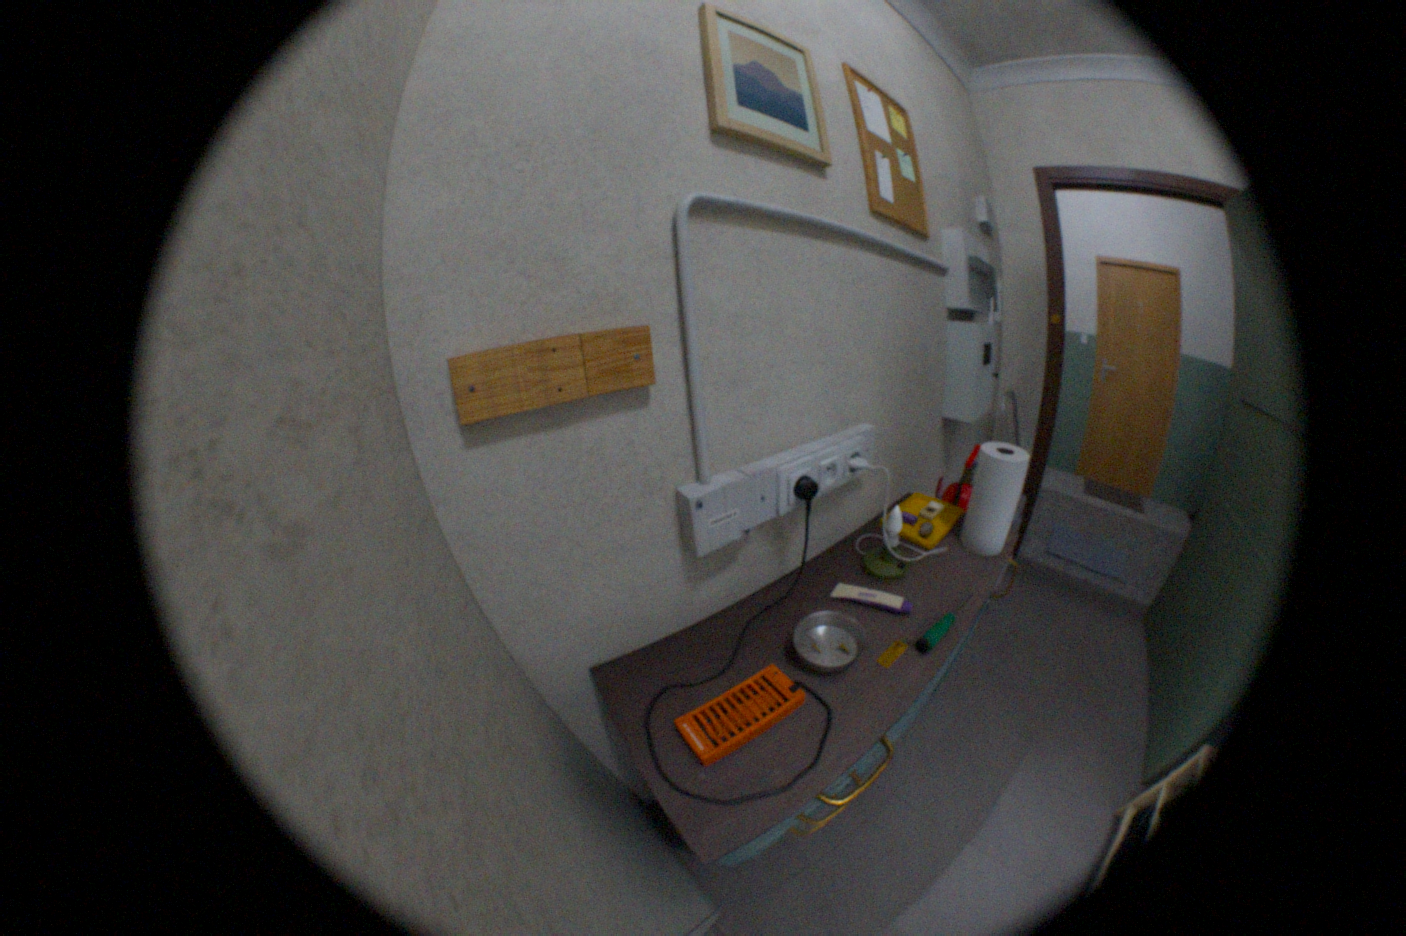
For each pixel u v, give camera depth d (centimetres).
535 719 30.9
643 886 16.6
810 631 48.4
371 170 13.4
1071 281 178.6
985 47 51.2
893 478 81.8
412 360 24.9
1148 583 81.0
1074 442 212.0
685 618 52.9
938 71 66.2
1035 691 71.3
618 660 46.0
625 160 31.0
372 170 13.6
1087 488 186.4
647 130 30.9
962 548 62.1
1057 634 89.9
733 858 27.3
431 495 28.6
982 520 57.2
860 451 60.9
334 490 11.4
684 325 40.0
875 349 64.6
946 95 70.8
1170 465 121.5
